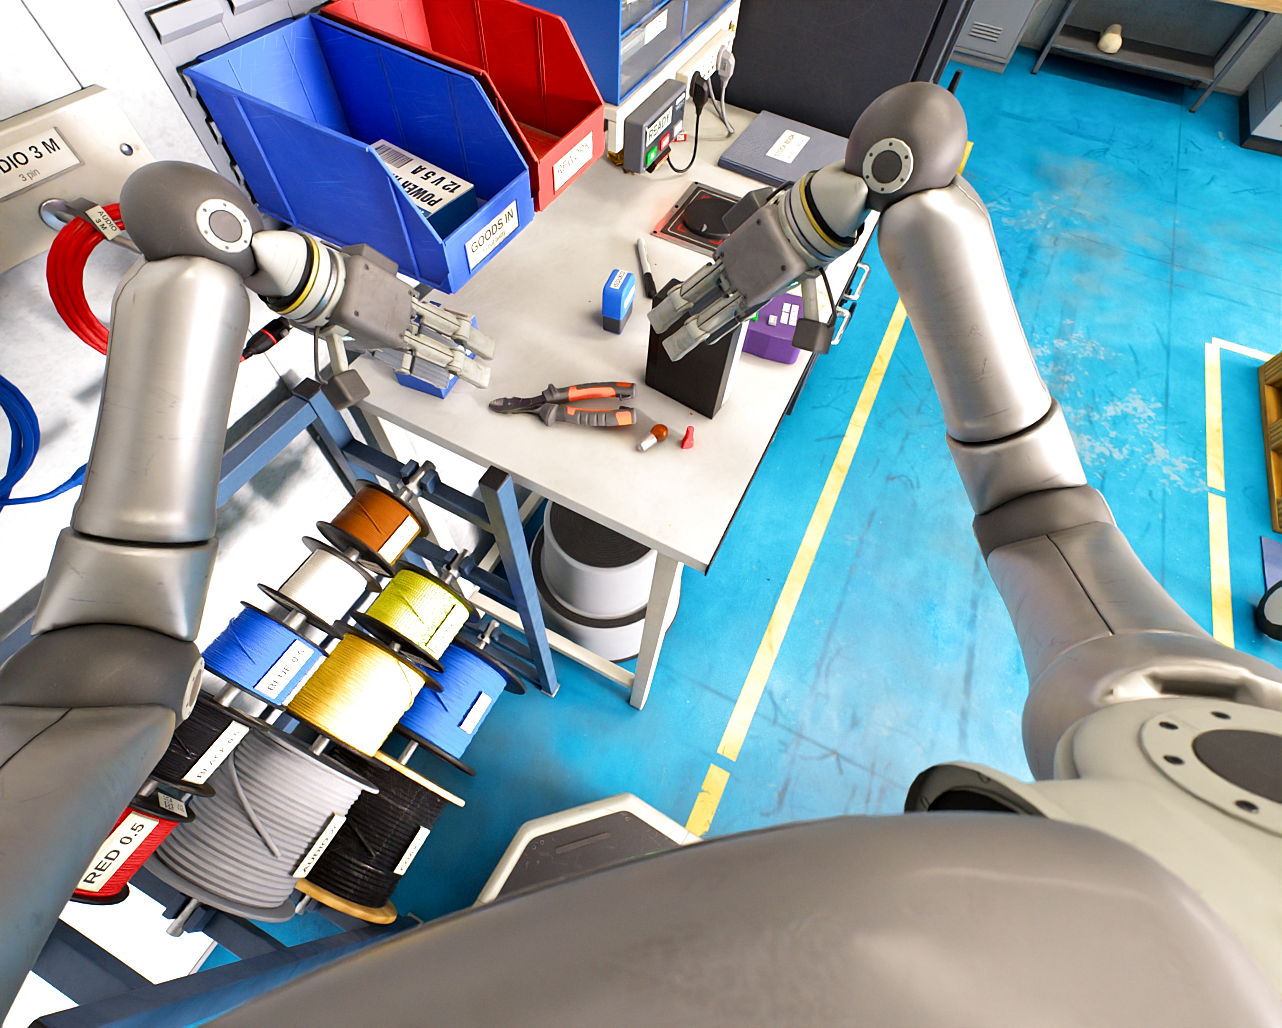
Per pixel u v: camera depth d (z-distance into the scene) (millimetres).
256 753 757
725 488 740
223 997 599
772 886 115
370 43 582
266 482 795
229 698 622
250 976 633
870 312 2311
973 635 1631
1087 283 2505
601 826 1098
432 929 120
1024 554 411
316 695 811
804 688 1521
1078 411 2111
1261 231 2780
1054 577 358
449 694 1133
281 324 626
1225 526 1889
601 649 1441
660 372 784
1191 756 193
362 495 721
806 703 1501
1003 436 439
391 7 665
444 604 912
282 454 800
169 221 369
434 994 103
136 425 378
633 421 756
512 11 657
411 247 561
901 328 2275
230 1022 107
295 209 598
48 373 532
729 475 751
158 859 699
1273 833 166
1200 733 203
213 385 400
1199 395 2193
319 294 447
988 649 1613
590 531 1263
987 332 410
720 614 1610
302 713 798
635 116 891
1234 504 1938
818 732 1466
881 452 1947
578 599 1338
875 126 371
